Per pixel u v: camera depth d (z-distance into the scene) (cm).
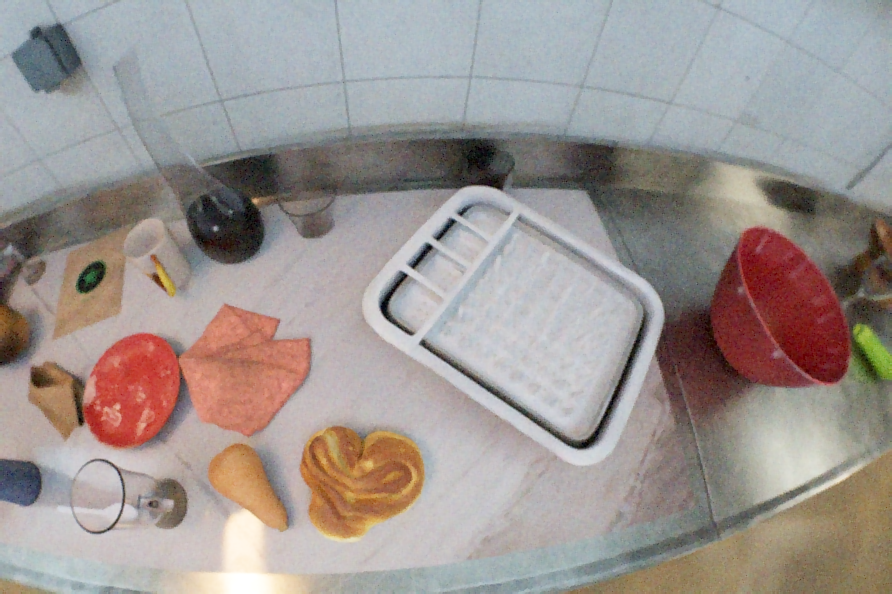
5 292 58.0
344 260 57.9
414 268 49.5
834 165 55.1
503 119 56.9
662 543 40.6
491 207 54.0
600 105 53.2
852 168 54.2
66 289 57.1
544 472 45.1
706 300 55.9
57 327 53.8
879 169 51.3
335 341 52.4
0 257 56.7
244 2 35.0
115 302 55.5
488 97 52.9
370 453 41.4
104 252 60.3
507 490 44.3
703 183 64.0
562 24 40.4
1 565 37.0
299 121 54.4
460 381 42.3
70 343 52.6
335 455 42.4
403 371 50.6
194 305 55.0
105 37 33.3
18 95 34.9
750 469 43.9
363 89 50.4
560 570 40.3
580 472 45.0
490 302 49.6
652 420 47.4
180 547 41.0
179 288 56.4
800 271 44.6
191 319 54.0
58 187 53.7
